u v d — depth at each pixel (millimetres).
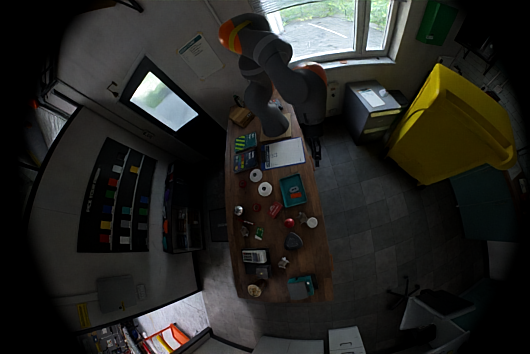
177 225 1787
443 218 819
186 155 2213
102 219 667
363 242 1251
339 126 1827
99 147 722
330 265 616
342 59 1003
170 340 1359
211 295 1615
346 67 998
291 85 275
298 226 760
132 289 647
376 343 567
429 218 935
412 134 771
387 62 794
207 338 1128
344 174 1602
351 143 1684
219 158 2458
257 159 1008
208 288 1679
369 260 1140
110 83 495
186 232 1718
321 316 1052
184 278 1513
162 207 1642
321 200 1612
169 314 1697
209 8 382
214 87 1125
